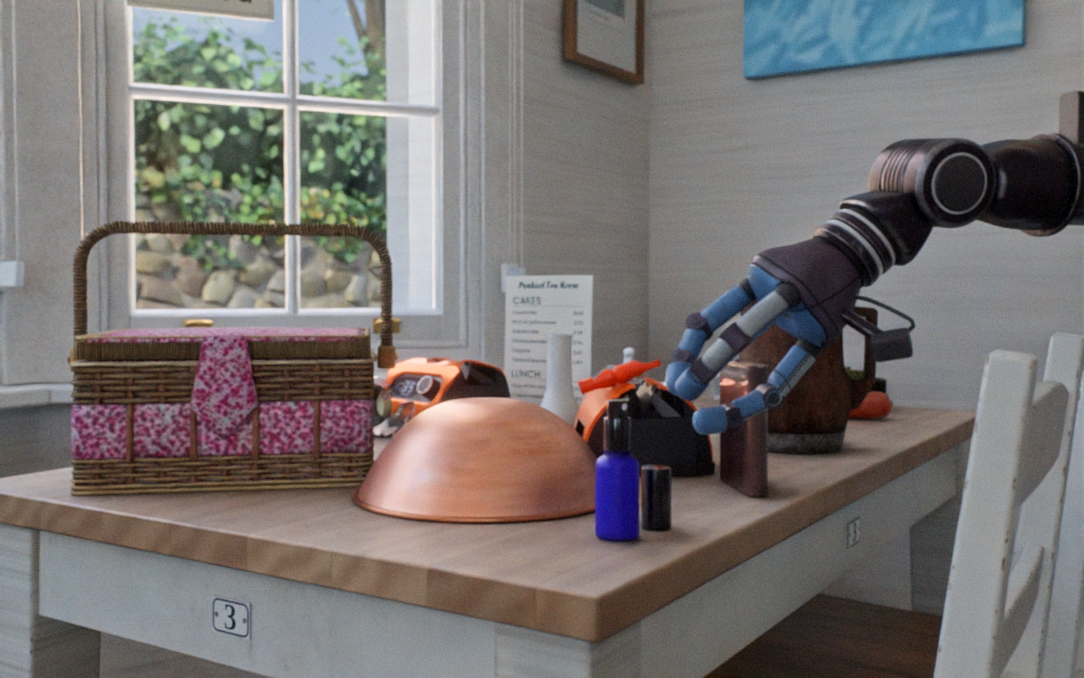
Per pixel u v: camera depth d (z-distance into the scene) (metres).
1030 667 0.950
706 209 2.382
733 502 0.936
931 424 1.491
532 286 1.556
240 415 0.985
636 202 2.403
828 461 1.164
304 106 1.866
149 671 1.760
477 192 1.956
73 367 0.971
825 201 2.236
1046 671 1.146
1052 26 2.003
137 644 1.753
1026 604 0.827
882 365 2.179
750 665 1.366
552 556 0.745
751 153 2.323
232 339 0.987
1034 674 0.948
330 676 0.802
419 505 0.866
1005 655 0.754
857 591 2.216
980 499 0.654
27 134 1.652
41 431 1.692
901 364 2.159
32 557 0.997
